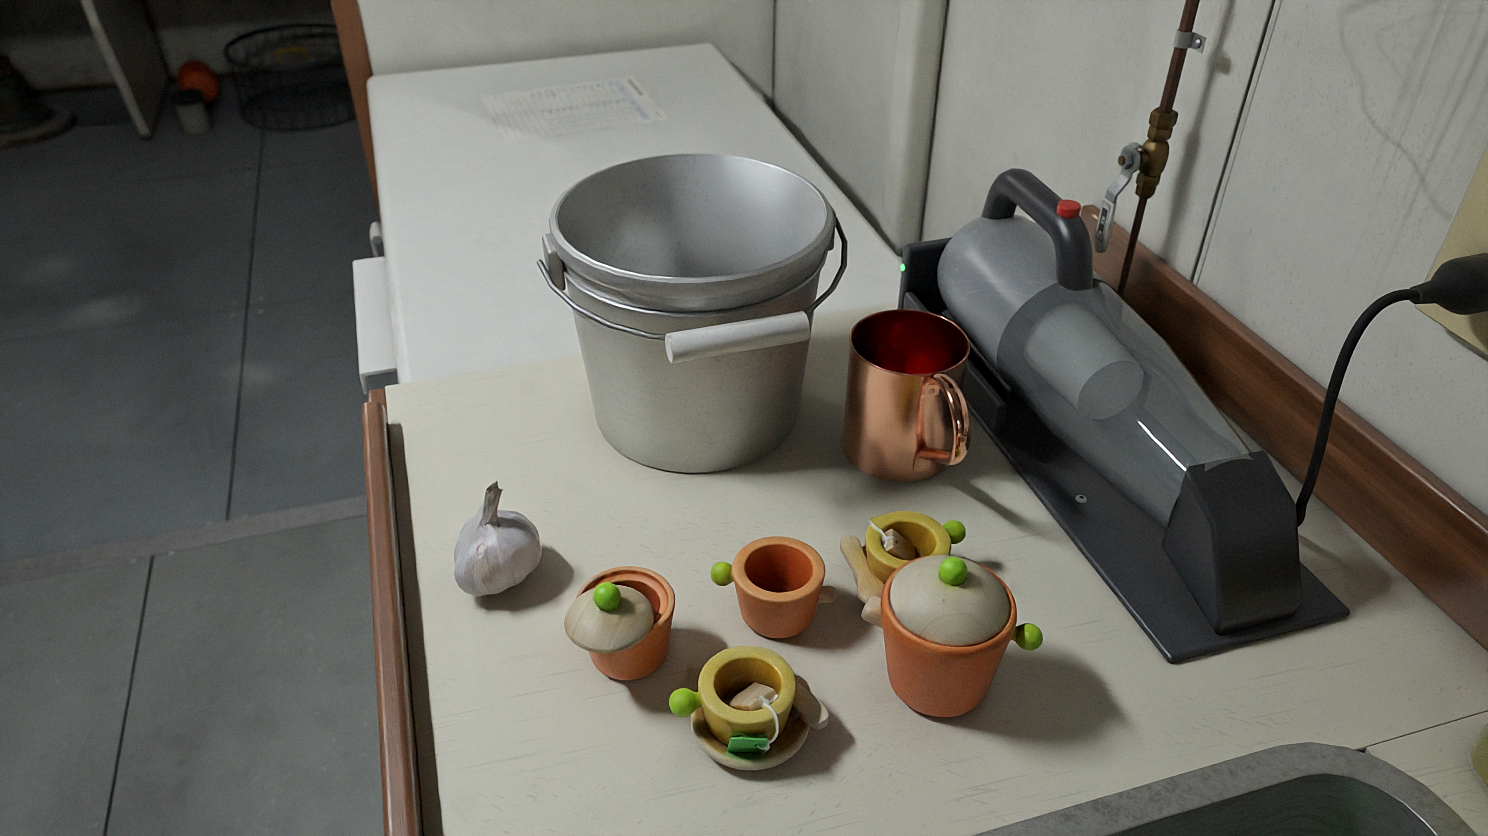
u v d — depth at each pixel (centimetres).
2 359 248.7
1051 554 72.3
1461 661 65.4
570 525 74.4
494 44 161.5
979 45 112.7
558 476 78.5
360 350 103.7
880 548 67.6
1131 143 83.4
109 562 197.4
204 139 346.8
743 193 82.6
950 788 58.3
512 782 58.5
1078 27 95.9
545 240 73.0
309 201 312.7
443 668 64.6
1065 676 64.3
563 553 72.3
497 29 160.4
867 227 119.9
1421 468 68.6
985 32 111.1
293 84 382.7
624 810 57.2
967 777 58.8
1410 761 59.8
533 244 116.5
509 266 112.7
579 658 65.2
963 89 117.6
